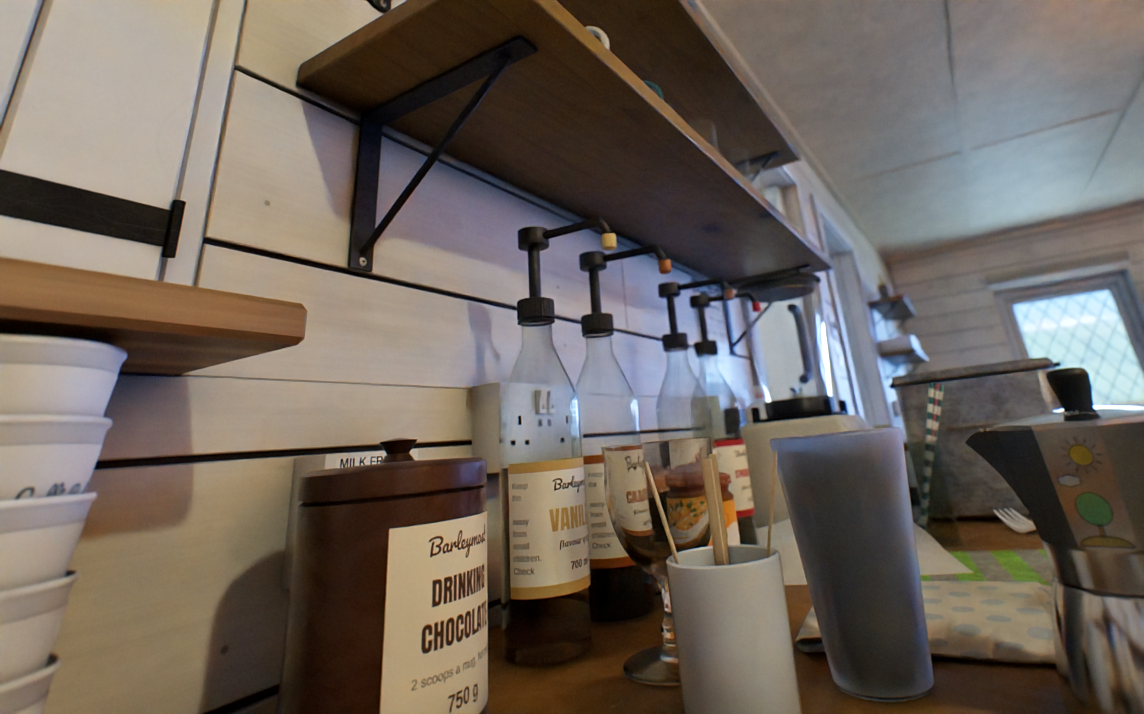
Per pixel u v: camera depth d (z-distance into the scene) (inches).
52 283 9.70
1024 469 12.80
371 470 13.06
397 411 21.20
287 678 12.16
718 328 50.59
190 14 17.87
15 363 9.35
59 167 14.20
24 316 9.40
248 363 17.23
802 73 86.44
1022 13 77.75
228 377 16.70
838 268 134.64
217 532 15.49
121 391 14.51
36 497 9.26
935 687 13.98
